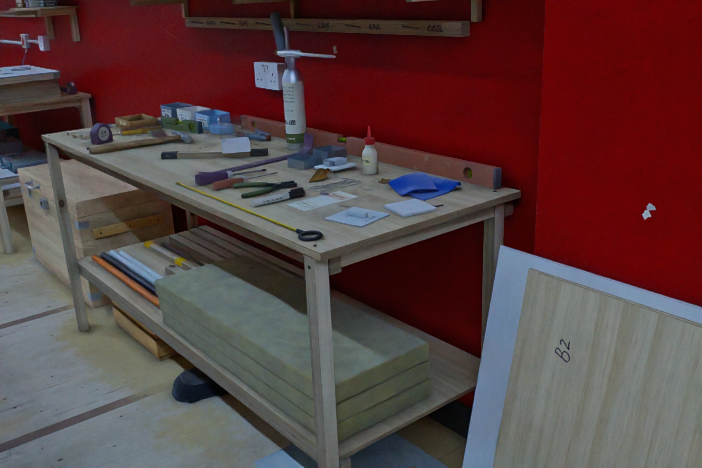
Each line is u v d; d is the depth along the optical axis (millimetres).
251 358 1826
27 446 2179
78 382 2531
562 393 1494
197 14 2804
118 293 2507
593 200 1422
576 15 1354
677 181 1276
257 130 2492
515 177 1756
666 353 1319
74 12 3832
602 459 1427
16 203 3821
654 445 1342
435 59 1871
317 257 1389
